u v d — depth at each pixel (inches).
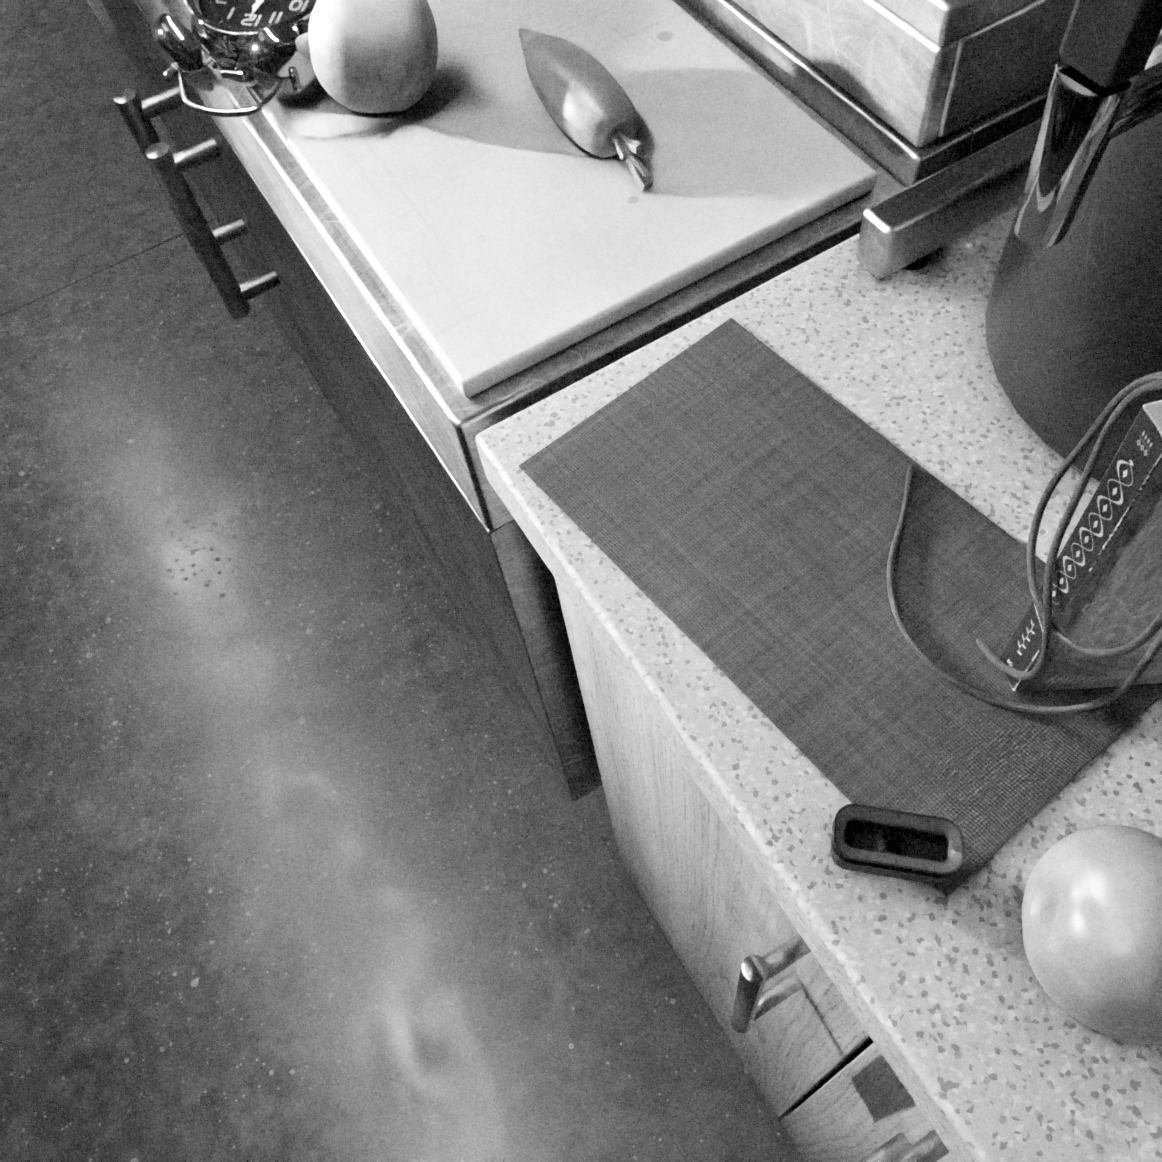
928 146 23.40
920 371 20.49
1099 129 11.62
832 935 15.40
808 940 16.37
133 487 66.90
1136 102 11.67
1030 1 21.53
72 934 52.75
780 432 20.01
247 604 61.67
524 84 26.31
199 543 64.21
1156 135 14.02
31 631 62.11
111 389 71.38
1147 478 11.92
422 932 51.20
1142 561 13.45
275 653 59.83
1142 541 13.04
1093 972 12.86
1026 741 16.54
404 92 25.00
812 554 18.60
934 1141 17.08
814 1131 34.12
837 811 16.30
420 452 29.44
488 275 23.05
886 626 17.76
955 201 20.70
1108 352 16.66
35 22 94.78
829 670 17.45
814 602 18.11
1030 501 18.79
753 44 26.57
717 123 24.88
